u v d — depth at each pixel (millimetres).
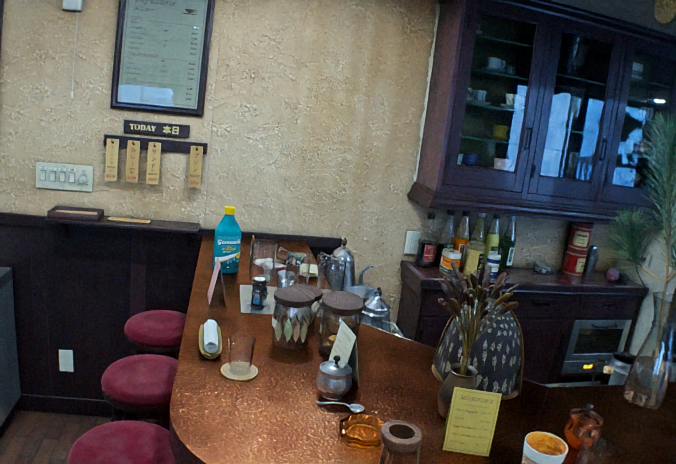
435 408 1171
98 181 2323
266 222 2520
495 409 1000
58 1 2112
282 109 2414
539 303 2580
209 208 2454
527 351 2651
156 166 2322
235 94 2358
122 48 2202
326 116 2460
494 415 1000
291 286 1570
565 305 2619
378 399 1187
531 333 2629
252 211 2495
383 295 2724
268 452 946
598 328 2707
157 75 2258
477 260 2514
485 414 1002
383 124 2519
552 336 2662
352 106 2469
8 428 2313
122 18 2170
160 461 1339
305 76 2400
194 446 931
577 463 990
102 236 2375
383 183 2587
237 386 1168
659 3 1481
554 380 2727
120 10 2153
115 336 2493
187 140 2360
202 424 1004
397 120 2524
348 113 2475
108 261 2406
